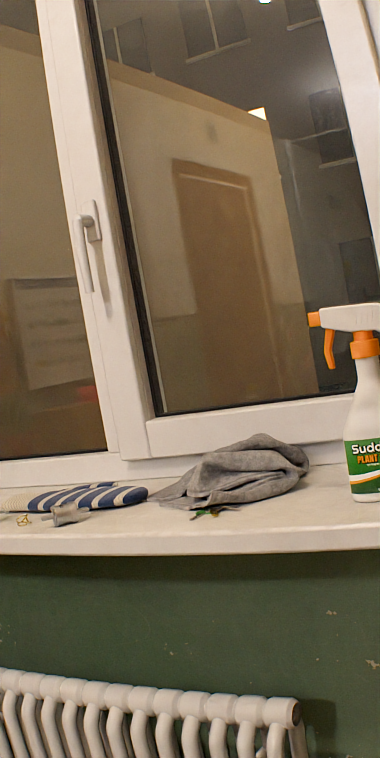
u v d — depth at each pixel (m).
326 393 1.136
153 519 0.983
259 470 1.011
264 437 1.070
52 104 1.286
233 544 0.857
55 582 1.327
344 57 1.004
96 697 1.148
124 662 1.279
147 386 1.279
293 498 0.959
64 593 1.321
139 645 1.256
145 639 1.248
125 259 1.267
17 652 1.409
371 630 1.047
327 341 0.869
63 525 1.037
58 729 1.193
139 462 1.301
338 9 0.994
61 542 0.982
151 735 1.182
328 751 1.108
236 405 1.212
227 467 1.014
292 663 1.118
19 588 1.375
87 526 1.006
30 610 1.371
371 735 1.068
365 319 0.846
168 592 1.209
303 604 1.095
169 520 0.962
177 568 1.194
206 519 0.932
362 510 0.831
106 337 1.270
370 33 0.992
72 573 1.304
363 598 1.047
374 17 0.992
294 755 1.040
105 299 1.261
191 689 1.218
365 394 0.851
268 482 0.991
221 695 1.056
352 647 1.065
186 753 1.044
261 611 1.131
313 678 1.103
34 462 1.418
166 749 1.064
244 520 0.892
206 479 1.017
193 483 1.017
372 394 0.848
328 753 1.108
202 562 1.170
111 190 1.253
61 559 1.311
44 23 1.272
